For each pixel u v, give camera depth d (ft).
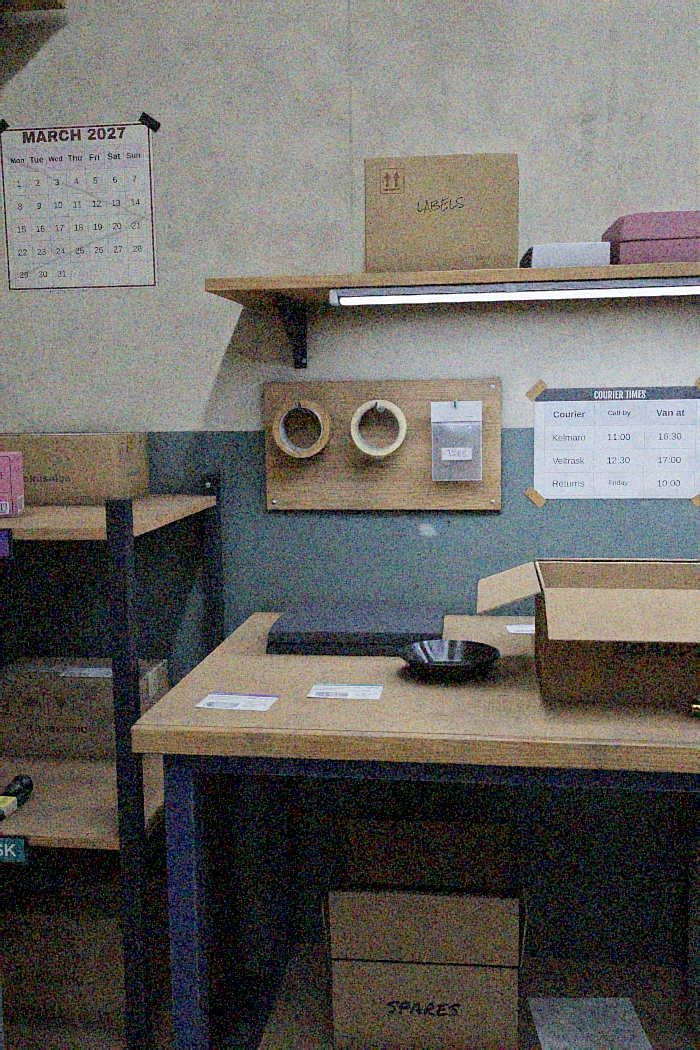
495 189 5.023
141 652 6.421
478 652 4.897
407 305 5.927
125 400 6.235
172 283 6.105
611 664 4.300
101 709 5.792
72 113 6.065
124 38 5.968
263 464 6.163
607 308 5.774
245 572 6.262
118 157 6.053
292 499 6.123
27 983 5.837
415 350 5.952
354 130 5.849
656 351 5.765
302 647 5.199
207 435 6.190
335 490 6.079
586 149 5.687
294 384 6.036
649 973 5.999
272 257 6.003
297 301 5.761
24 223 6.182
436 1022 5.276
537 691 4.500
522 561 6.016
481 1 5.670
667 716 4.130
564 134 5.693
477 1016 5.249
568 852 6.193
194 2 5.888
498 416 5.892
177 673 6.405
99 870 6.288
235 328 6.085
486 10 5.672
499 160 5.007
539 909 6.262
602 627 3.990
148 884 6.088
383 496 6.043
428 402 5.938
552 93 5.676
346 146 5.866
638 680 4.292
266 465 6.119
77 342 6.232
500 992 5.220
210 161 5.985
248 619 6.062
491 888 6.289
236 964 6.591
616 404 5.826
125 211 6.087
